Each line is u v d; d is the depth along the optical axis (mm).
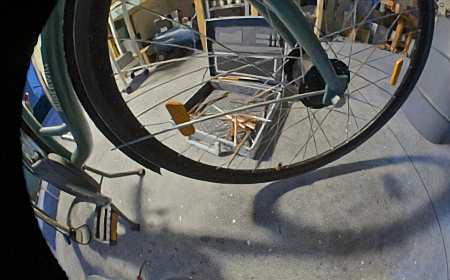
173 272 267
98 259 170
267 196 460
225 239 367
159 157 243
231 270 302
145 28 1250
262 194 465
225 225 396
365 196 433
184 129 209
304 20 94
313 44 110
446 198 319
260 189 476
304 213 419
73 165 133
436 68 387
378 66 1175
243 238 372
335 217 401
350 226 374
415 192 399
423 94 523
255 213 424
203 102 750
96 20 52
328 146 579
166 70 1105
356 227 368
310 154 559
